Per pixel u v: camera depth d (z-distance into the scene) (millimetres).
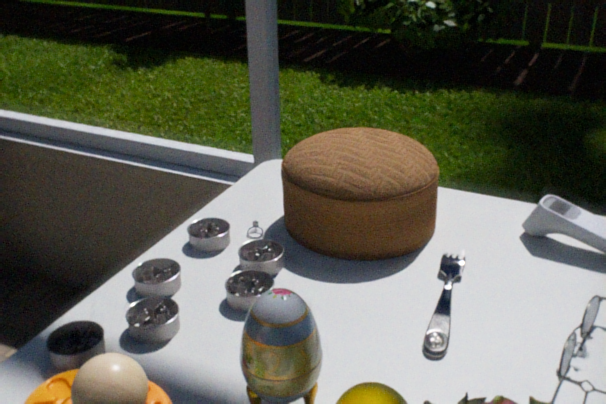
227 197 880
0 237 2112
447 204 852
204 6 4831
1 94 3709
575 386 554
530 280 695
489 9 3644
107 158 1740
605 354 589
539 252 744
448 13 3723
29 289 2005
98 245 1915
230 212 842
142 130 3170
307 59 4274
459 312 647
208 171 1655
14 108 3478
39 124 1854
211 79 3948
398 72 3975
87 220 1890
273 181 923
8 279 2056
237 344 610
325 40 4727
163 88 3748
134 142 1723
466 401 439
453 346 602
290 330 476
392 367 578
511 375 567
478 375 568
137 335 609
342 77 3930
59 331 605
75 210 1895
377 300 667
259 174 944
